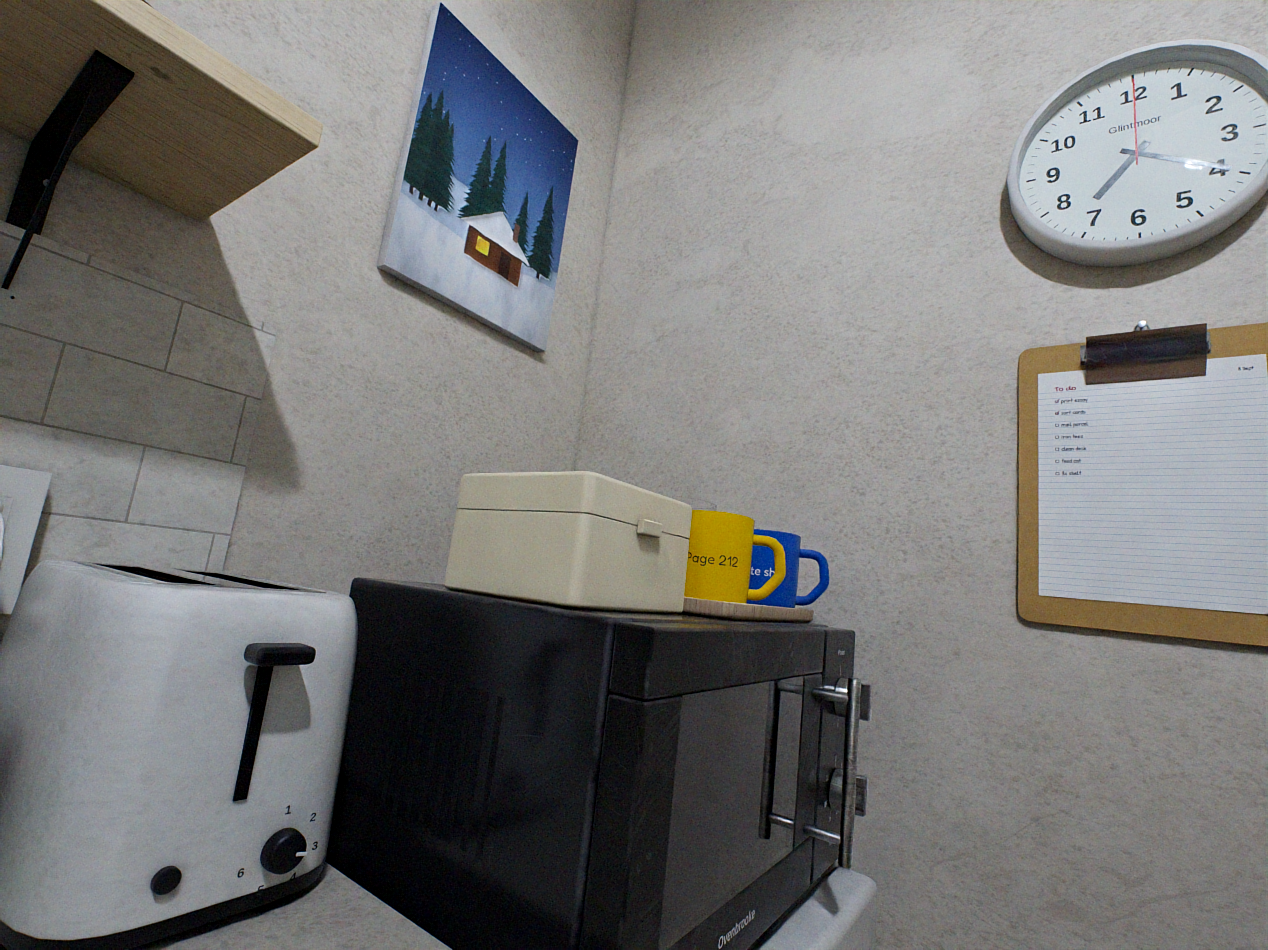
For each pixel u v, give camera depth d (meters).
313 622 0.397
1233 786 0.551
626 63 1.241
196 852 0.335
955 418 0.751
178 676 0.333
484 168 0.905
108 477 0.557
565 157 1.051
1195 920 0.547
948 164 0.822
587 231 1.135
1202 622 0.580
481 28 0.930
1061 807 0.617
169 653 0.332
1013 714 0.656
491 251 0.917
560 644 0.400
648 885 0.356
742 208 1.004
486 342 0.934
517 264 0.961
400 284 0.813
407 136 0.810
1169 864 0.564
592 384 1.116
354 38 0.762
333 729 0.405
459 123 0.868
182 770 0.331
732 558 0.579
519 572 0.459
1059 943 0.596
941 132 0.837
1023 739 0.647
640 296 1.093
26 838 0.311
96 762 0.312
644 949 0.352
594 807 0.365
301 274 0.707
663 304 1.058
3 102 0.472
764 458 0.888
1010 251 0.754
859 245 0.872
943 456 0.750
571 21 1.102
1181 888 0.556
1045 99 0.767
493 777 0.409
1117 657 0.617
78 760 0.312
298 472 0.703
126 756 0.316
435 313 0.859
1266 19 0.653
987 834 0.647
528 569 0.455
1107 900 0.583
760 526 0.870
